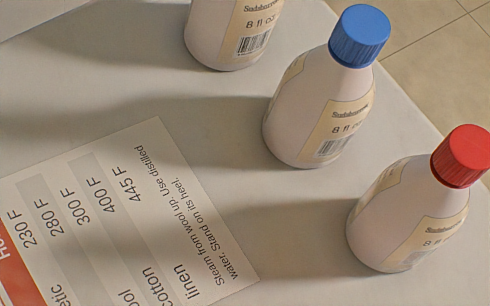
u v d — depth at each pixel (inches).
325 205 24.79
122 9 26.44
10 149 23.86
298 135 23.43
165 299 22.80
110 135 24.55
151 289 22.85
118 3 26.51
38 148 24.02
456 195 20.62
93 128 24.57
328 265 24.02
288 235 24.21
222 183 24.54
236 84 25.99
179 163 24.55
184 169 24.49
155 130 24.86
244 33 24.09
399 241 22.04
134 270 22.99
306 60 22.29
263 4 23.31
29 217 23.10
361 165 25.54
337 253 24.22
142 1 26.69
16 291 22.18
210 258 23.50
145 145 24.60
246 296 23.24
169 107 25.27
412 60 75.09
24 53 25.22
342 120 22.48
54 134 24.29
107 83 25.26
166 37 26.27
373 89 22.66
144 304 22.64
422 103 73.35
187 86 25.67
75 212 23.39
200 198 24.20
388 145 25.99
